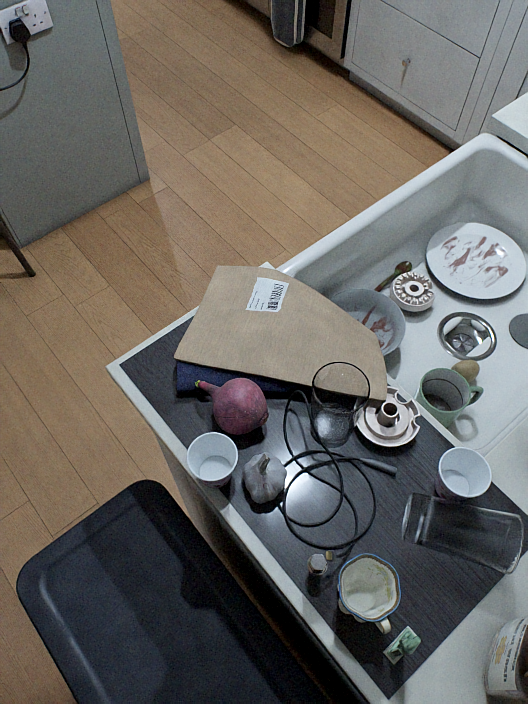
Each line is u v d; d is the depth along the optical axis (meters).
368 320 1.086
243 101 2.572
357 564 0.625
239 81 2.647
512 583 0.674
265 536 0.700
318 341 0.804
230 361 0.786
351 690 0.862
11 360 1.885
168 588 0.898
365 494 0.726
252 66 2.705
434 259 1.159
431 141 2.437
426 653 0.635
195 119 2.509
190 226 2.188
